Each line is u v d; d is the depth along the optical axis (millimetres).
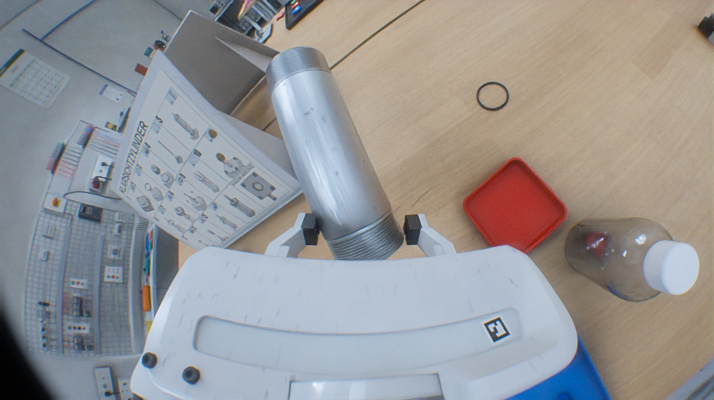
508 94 256
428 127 293
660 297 92
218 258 79
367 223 129
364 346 59
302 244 125
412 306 75
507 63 275
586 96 208
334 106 152
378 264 96
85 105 1080
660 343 69
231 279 71
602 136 185
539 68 250
